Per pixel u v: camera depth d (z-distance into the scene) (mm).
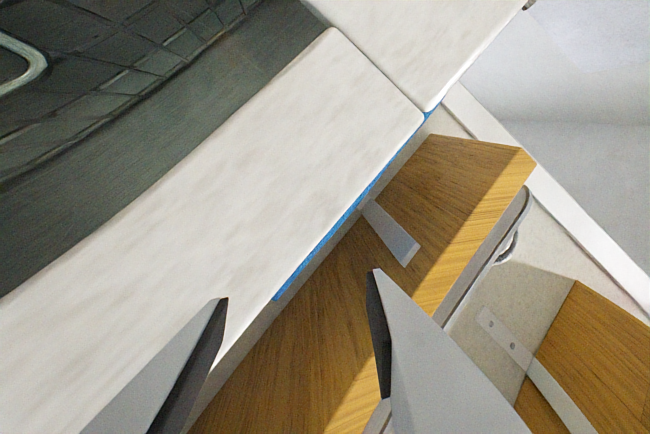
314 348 348
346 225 500
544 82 2683
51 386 129
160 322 134
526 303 568
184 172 139
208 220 140
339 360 307
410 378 79
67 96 364
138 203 135
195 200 139
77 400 130
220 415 403
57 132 361
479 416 72
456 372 80
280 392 343
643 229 1800
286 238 147
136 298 133
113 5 380
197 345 95
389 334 92
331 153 155
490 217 323
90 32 373
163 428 81
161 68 385
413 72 170
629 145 2249
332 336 339
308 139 153
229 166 143
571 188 2325
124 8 382
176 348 94
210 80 397
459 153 423
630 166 2126
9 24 362
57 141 328
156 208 136
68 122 363
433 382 78
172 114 384
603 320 529
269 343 426
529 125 3255
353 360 294
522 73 2798
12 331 127
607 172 2213
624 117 2357
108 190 365
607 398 478
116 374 132
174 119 384
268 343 428
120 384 132
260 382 383
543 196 583
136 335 133
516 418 72
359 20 165
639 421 453
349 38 165
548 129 2995
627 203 1962
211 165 142
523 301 567
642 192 1948
